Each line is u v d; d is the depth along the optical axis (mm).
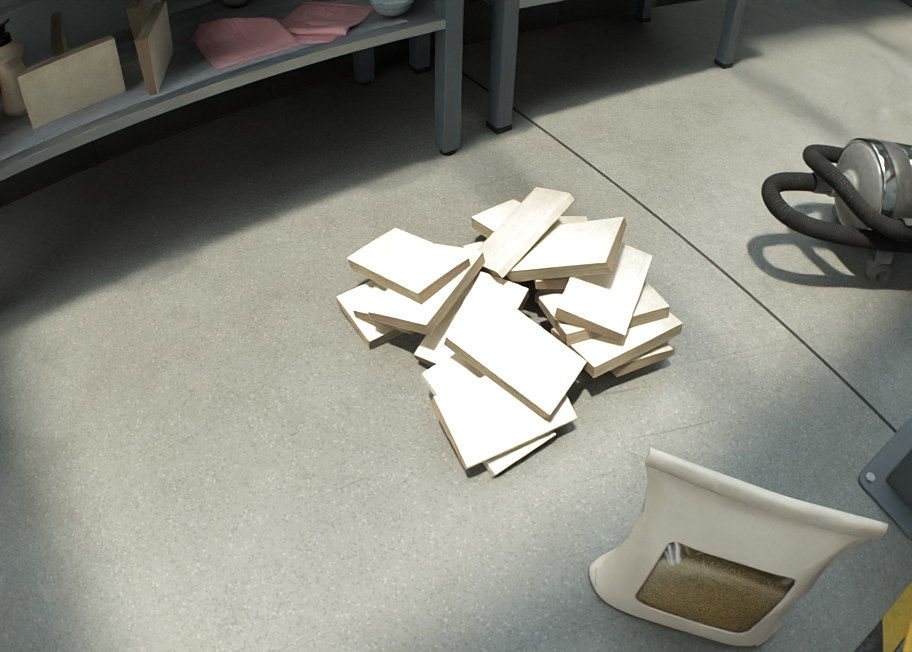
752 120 1635
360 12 1254
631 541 741
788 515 607
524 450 962
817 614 791
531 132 1543
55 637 762
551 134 1540
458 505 927
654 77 1762
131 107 1033
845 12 2365
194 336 1126
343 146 1500
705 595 705
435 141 1470
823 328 1146
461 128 1550
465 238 1291
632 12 2089
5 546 845
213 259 1254
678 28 2021
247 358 1096
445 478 955
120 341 1117
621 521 906
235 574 849
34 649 745
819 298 1198
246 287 1204
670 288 1209
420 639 797
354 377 1073
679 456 975
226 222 1326
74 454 961
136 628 785
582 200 1375
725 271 1242
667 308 1044
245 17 1265
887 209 1093
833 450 970
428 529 902
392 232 1184
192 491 930
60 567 833
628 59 1831
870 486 915
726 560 661
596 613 817
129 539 873
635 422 1017
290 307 1172
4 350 1098
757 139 1571
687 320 1157
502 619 815
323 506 923
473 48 1843
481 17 1816
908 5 2625
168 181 1425
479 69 1754
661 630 797
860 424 1002
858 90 1834
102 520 889
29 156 952
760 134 1589
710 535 649
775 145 1558
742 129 1599
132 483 934
